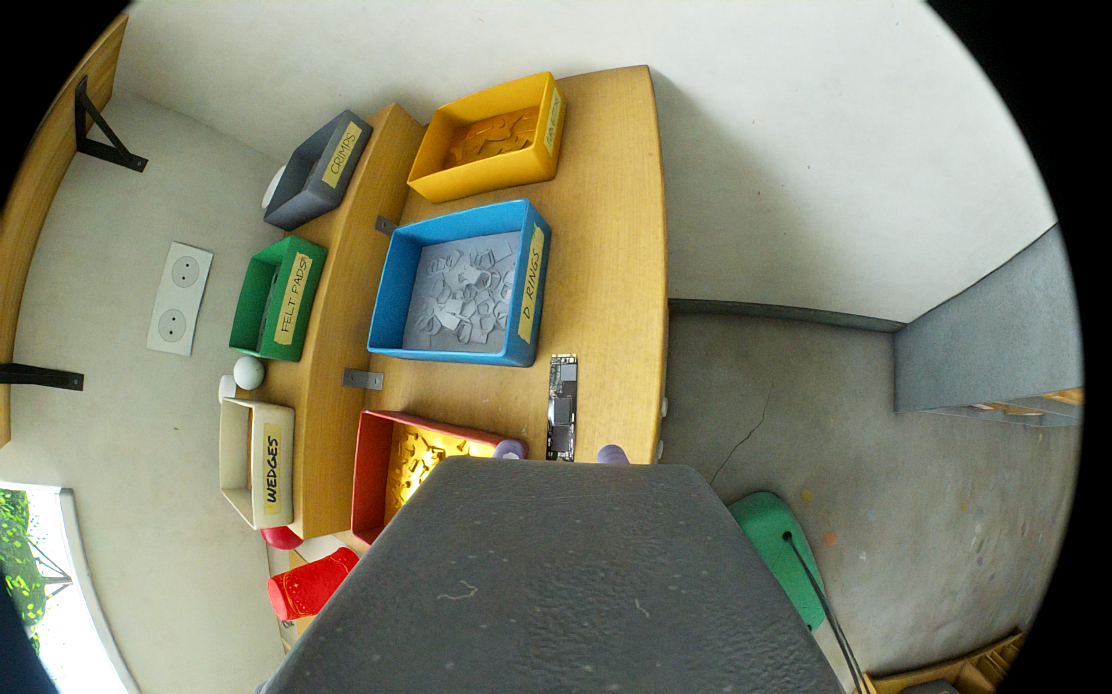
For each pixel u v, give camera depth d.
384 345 0.301
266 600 0.452
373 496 0.299
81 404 0.171
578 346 0.249
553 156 0.262
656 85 0.271
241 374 0.304
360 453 0.282
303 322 0.289
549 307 0.262
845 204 0.336
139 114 0.132
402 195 0.354
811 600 0.609
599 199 0.252
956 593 0.361
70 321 0.141
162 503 0.296
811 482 0.801
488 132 0.310
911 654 0.410
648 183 0.234
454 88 0.312
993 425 0.386
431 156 0.312
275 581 0.244
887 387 0.692
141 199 0.208
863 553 0.663
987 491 0.369
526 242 0.228
